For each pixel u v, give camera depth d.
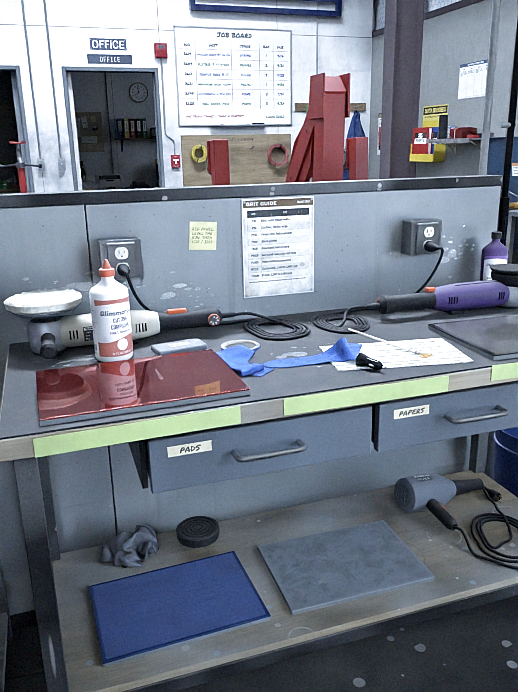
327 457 1.356
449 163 5.813
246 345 1.581
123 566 1.744
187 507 1.958
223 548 1.820
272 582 1.675
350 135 6.960
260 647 1.462
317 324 1.724
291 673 1.707
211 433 1.251
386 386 1.324
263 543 1.840
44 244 1.613
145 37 6.127
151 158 10.489
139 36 6.108
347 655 1.763
